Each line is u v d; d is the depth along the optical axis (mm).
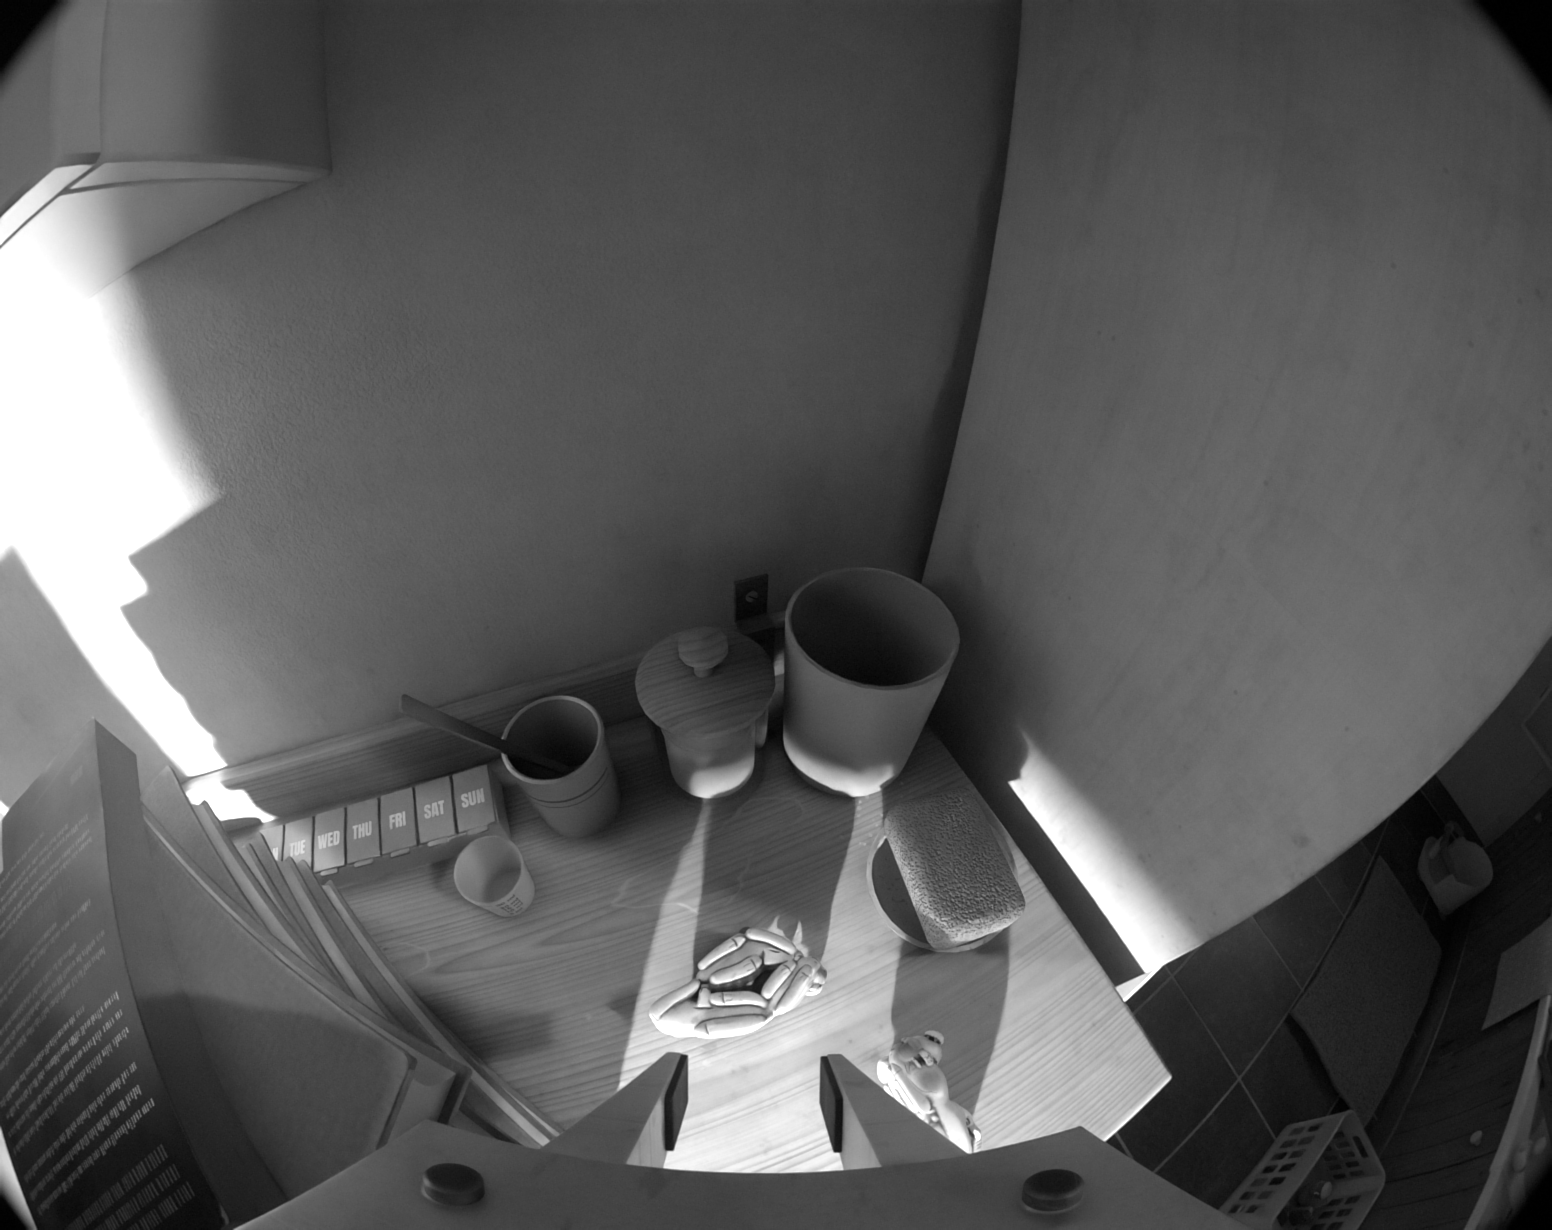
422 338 187
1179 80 105
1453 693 90
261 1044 69
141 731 207
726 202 201
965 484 327
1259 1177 455
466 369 205
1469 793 899
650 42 138
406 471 220
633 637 351
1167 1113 671
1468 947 562
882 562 404
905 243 244
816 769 329
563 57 131
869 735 287
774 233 219
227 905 113
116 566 154
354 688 279
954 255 257
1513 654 65
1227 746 194
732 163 189
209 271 116
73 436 107
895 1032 238
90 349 94
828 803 340
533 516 267
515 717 293
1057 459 254
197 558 183
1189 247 145
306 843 260
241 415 161
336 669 265
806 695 290
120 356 107
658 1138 86
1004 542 310
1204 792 209
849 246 236
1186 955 928
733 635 314
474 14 102
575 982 251
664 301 223
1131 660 242
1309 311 112
